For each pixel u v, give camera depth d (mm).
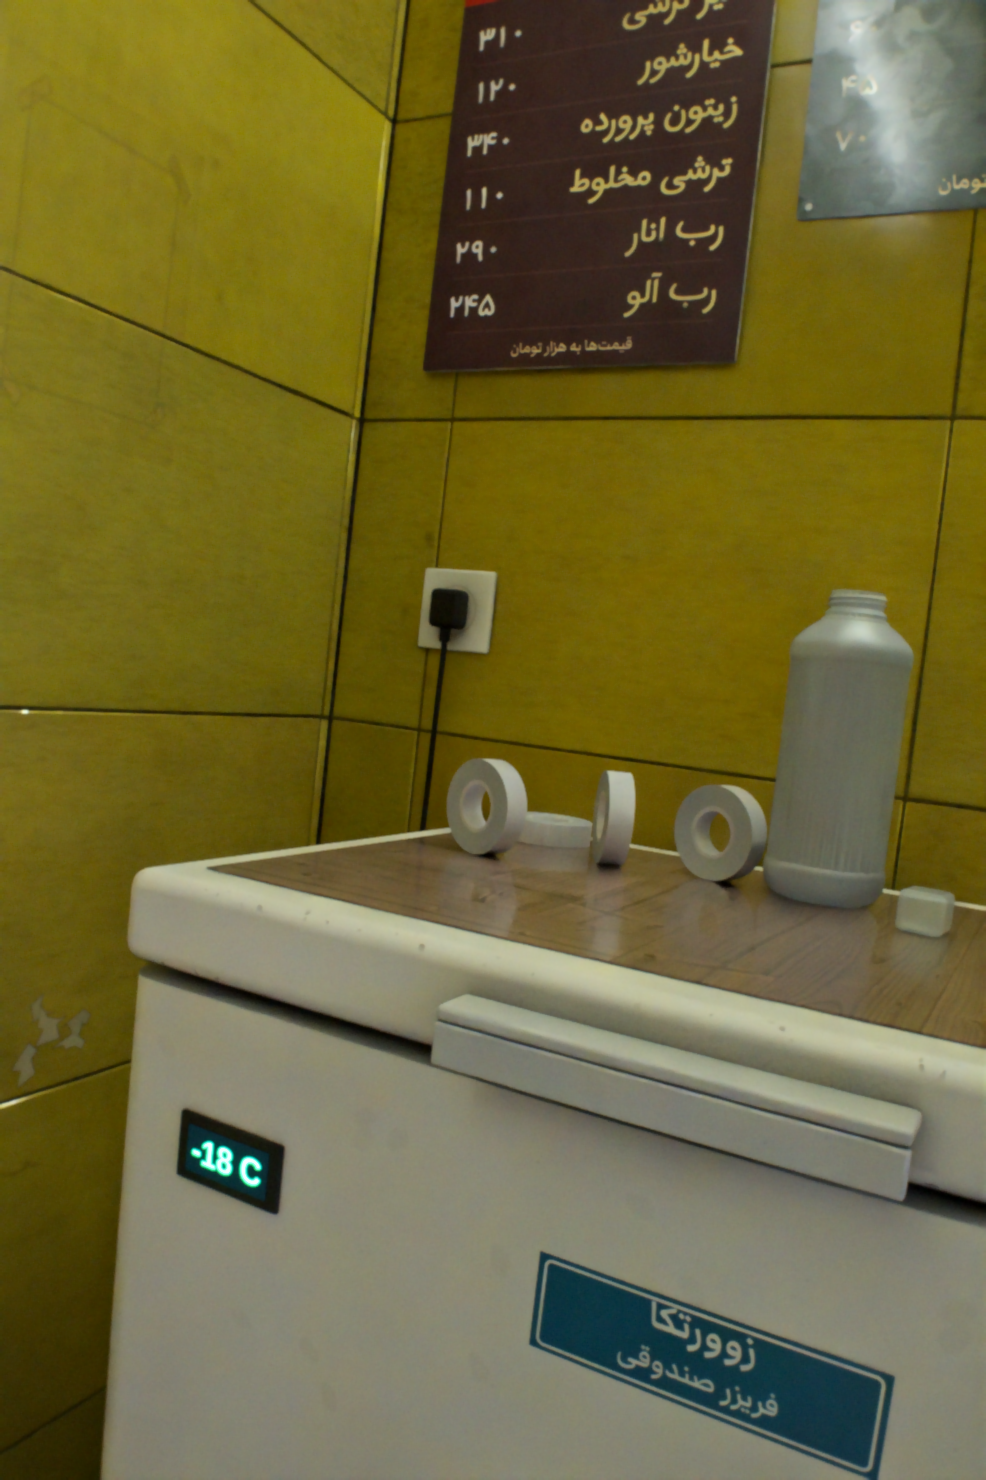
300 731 1214
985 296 940
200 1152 647
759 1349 497
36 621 894
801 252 1012
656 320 1067
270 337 1091
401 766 1215
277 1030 625
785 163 1019
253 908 630
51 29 829
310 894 653
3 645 869
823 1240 485
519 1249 554
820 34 999
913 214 966
